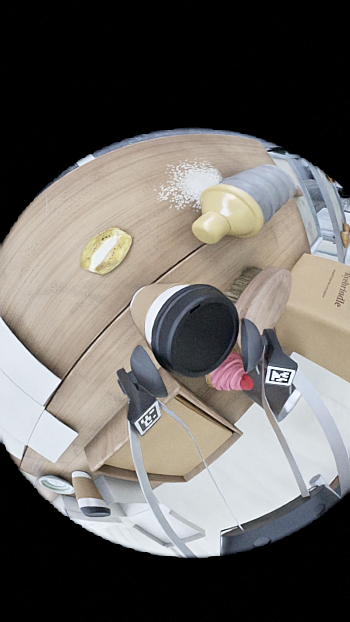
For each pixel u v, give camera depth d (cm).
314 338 27.4
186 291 10.7
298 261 33.3
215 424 31.5
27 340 12.5
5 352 10.0
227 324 12.5
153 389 11.0
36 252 9.8
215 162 14.6
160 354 11.1
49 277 12.1
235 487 39.0
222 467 45.7
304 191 51.7
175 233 17.9
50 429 16.2
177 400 23.2
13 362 11.1
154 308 11.7
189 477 35.7
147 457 24.9
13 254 7.6
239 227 15.0
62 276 13.0
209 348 12.4
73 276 13.8
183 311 9.9
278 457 38.7
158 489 47.8
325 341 25.1
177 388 20.3
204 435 31.1
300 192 45.0
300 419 43.6
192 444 30.3
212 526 30.1
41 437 15.4
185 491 44.2
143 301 13.8
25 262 9.3
